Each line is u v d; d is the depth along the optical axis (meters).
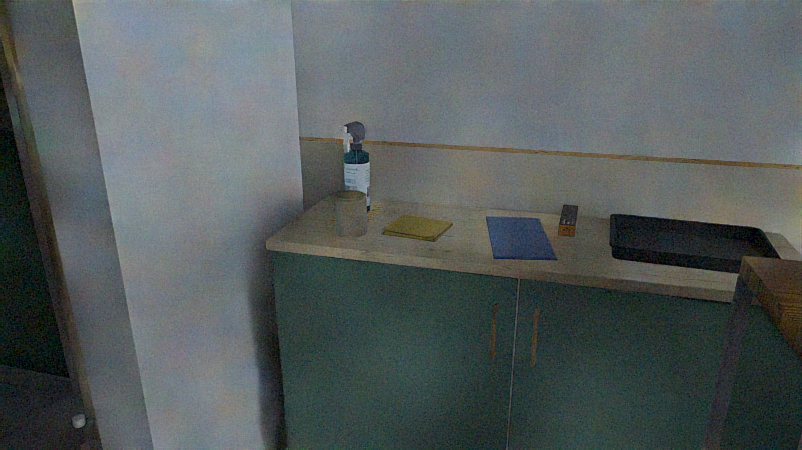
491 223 1.505
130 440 1.231
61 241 1.099
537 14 1.453
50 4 0.937
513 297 1.285
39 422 2.087
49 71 0.980
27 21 0.959
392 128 1.654
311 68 1.662
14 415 2.124
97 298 1.122
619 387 1.285
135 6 1.055
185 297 1.277
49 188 1.064
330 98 1.676
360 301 1.398
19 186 1.968
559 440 1.372
